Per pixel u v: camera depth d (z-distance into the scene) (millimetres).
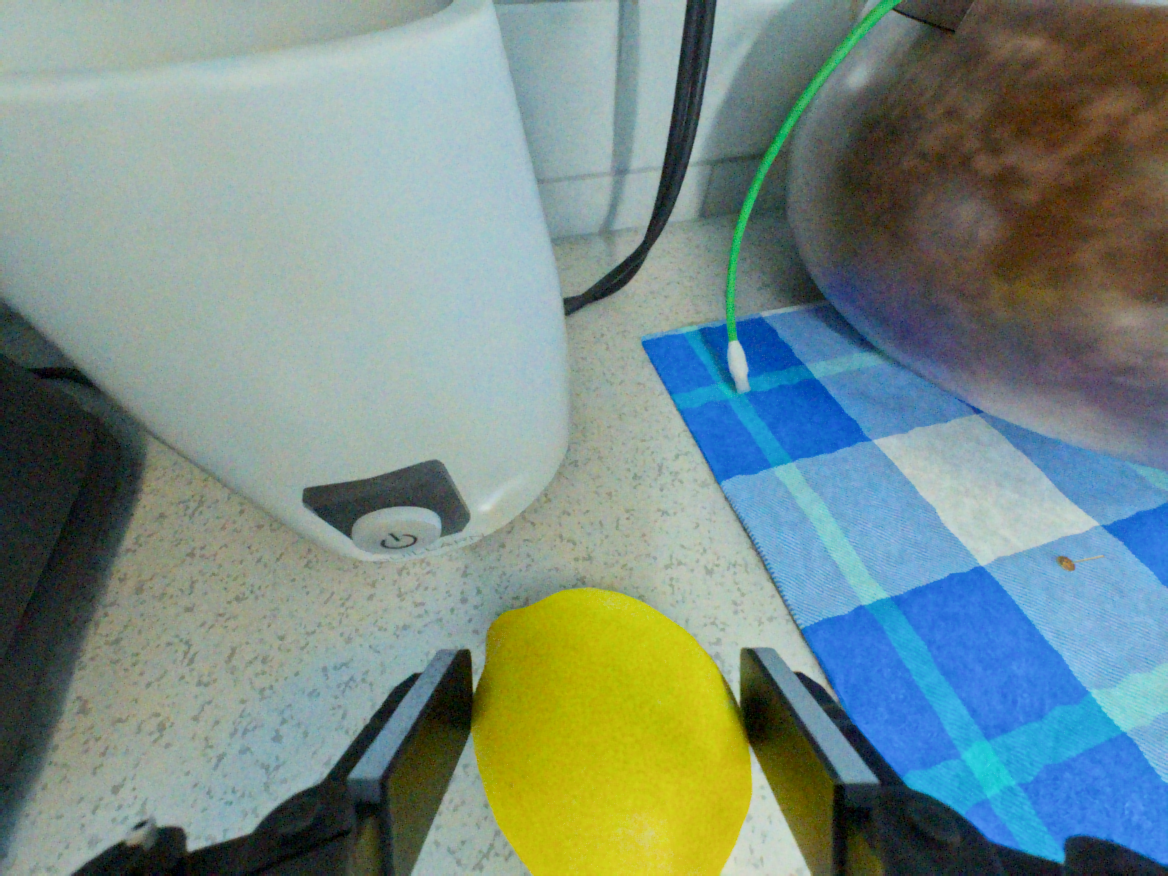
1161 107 85
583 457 175
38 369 197
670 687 77
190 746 116
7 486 118
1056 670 125
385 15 98
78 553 133
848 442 177
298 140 51
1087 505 159
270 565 146
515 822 72
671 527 156
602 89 223
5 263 55
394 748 64
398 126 58
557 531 155
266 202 53
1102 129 91
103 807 108
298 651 130
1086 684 123
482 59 67
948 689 121
